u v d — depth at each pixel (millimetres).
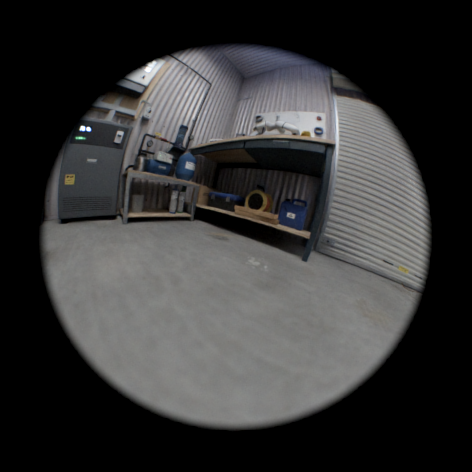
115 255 348
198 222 1274
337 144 836
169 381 90
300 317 287
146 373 86
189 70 584
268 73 969
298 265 685
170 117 878
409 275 472
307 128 994
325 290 442
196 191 1171
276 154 884
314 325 254
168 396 64
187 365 129
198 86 833
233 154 1276
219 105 1260
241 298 343
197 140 1310
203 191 1422
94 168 444
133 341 129
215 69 771
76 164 306
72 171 298
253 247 851
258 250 810
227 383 111
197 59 494
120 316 162
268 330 239
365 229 843
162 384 80
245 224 1645
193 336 192
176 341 169
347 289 459
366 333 181
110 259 314
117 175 624
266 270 553
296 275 552
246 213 1014
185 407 55
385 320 201
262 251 807
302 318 283
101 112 305
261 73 1015
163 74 446
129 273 298
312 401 60
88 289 165
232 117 1519
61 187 259
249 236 1146
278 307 325
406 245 528
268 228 1489
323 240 1110
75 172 323
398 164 447
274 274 529
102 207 603
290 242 1298
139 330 157
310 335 221
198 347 171
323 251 1093
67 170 259
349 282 540
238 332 225
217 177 1778
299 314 299
